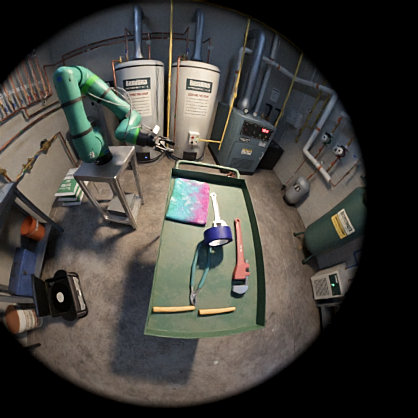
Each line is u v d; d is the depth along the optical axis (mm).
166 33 710
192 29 662
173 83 1133
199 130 1543
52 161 1437
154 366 525
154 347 660
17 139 698
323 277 622
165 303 366
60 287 764
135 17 392
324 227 719
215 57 1009
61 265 1037
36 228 877
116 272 1085
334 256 657
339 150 494
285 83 1002
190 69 879
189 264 454
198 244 492
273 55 634
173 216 556
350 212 376
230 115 1384
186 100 1211
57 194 1312
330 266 671
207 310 334
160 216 1474
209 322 315
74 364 377
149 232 1356
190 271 438
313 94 646
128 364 516
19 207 812
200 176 706
